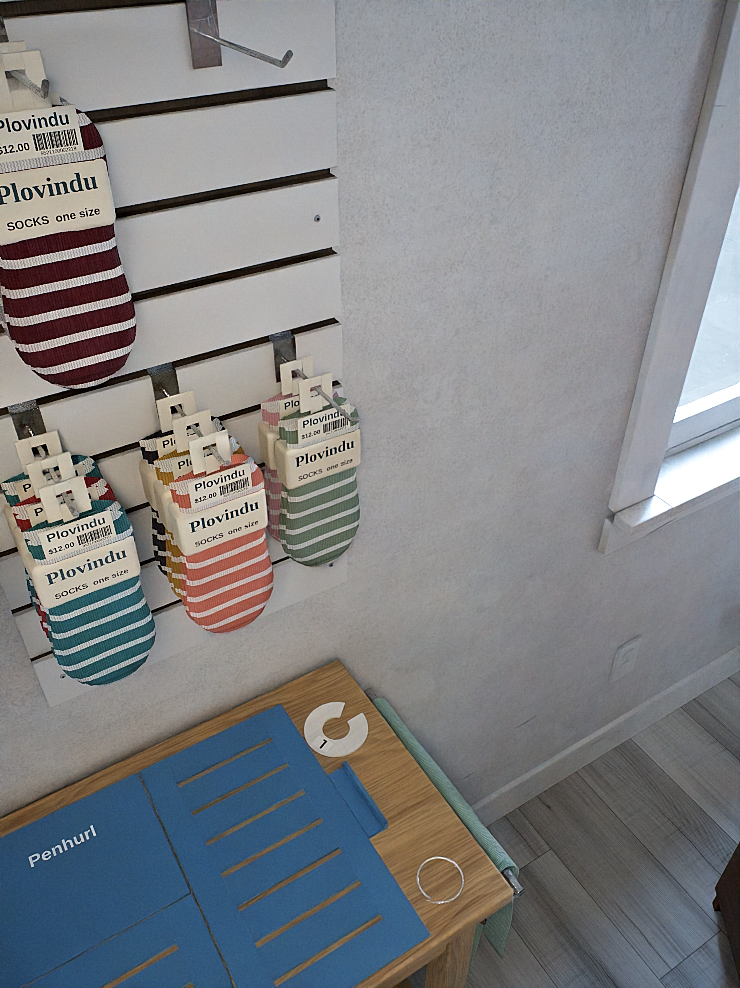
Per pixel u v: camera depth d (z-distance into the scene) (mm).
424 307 957
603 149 972
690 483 1473
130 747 1100
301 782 1039
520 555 1357
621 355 1208
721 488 1479
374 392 988
